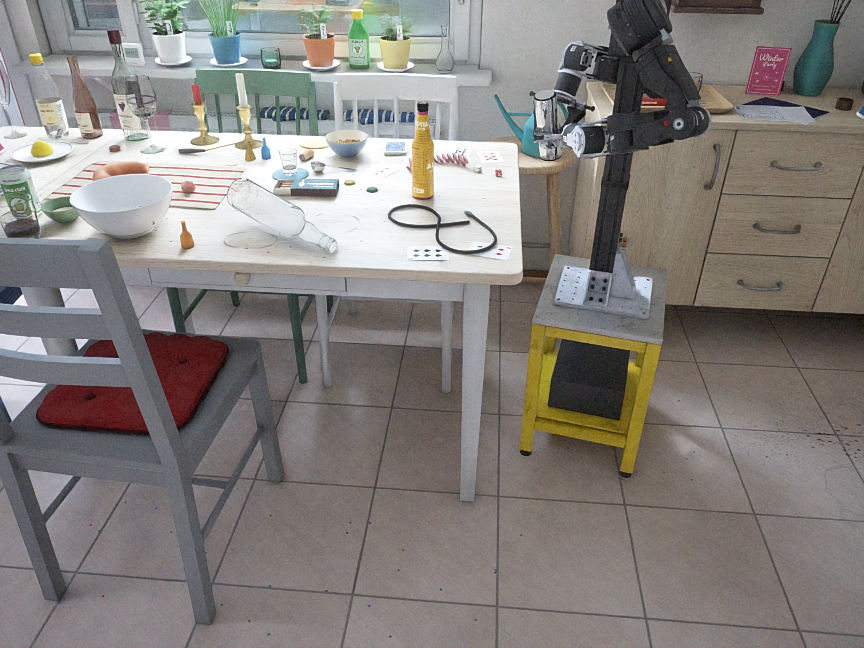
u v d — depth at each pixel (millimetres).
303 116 2485
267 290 1550
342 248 1489
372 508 1848
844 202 2152
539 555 1726
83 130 2052
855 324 2599
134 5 2467
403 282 1507
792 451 2035
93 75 2432
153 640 1532
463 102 2504
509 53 2398
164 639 1534
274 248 1488
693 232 2250
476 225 1587
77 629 1553
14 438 1407
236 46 2390
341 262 1437
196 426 1440
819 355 2434
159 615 1583
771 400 2229
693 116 1298
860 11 2234
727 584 1658
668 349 2461
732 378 2323
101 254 1041
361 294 1534
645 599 1623
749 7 2153
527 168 2205
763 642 1534
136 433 1420
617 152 1436
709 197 2181
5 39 2512
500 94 2477
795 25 2273
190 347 1632
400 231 1559
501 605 1610
